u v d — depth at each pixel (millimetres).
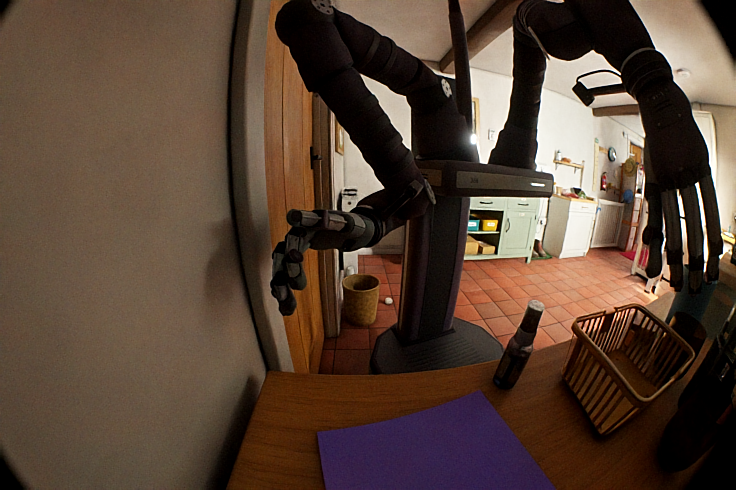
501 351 840
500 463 112
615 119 2017
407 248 880
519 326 192
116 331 80
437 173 490
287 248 206
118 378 71
